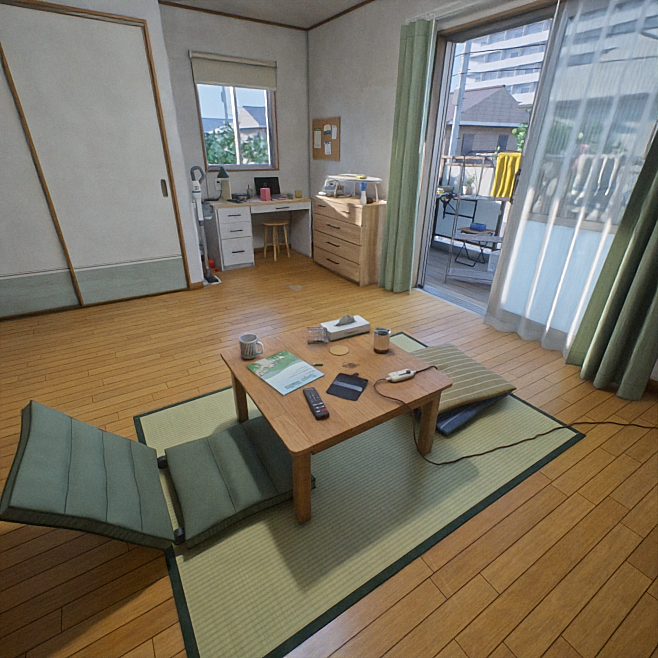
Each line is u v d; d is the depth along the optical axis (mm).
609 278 2108
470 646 1057
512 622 1111
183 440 1757
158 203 3166
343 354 1695
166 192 3183
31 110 2559
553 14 2265
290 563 1249
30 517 955
